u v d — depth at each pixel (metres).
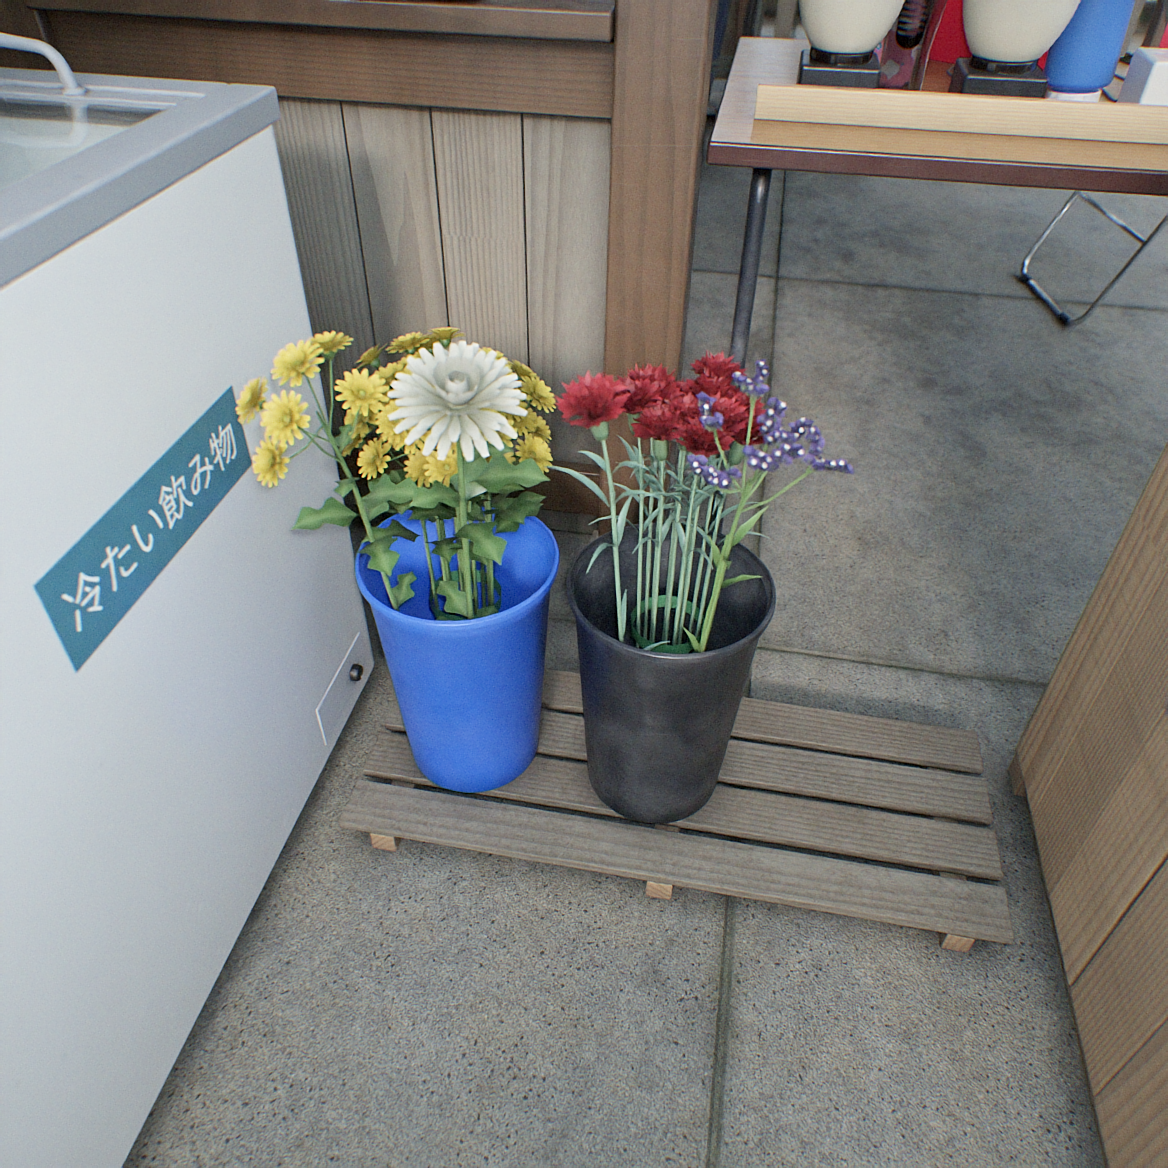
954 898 1.101
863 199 3.146
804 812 1.190
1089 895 0.963
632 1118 0.954
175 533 0.822
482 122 1.154
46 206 0.629
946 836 1.166
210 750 0.934
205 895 0.963
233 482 0.908
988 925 1.075
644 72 1.043
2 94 0.875
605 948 1.093
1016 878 1.173
